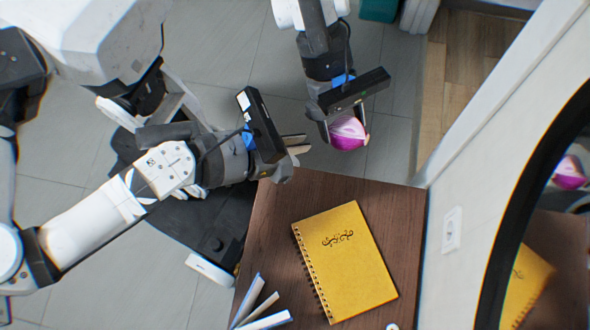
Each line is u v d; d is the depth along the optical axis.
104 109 1.037
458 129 0.891
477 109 0.790
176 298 1.772
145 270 1.810
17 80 0.607
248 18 2.263
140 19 0.751
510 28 2.251
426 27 2.179
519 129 0.620
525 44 0.617
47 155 1.991
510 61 0.665
